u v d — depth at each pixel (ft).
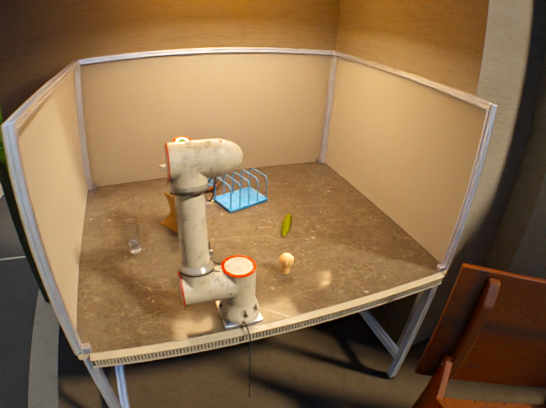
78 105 5.877
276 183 7.475
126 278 4.689
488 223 6.336
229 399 6.232
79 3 5.454
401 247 5.780
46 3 5.138
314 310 4.480
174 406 5.939
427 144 5.393
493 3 3.905
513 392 6.128
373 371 6.964
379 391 6.512
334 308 4.540
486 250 6.824
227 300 4.080
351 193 7.321
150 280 4.712
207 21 6.670
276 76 7.207
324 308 4.534
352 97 7.109
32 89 5.902
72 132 5.364
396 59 6.110
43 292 44.691
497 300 4.196
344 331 7.954
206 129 7.236
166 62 6.248
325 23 7.549
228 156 3.436
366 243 5.827
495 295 4.003
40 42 5.503
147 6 6.055
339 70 7.362
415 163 5.731
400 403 6.230
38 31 5.366
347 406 6.211
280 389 6.526
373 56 6.722
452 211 5.092
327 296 4.715
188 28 6.608
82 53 6.015
